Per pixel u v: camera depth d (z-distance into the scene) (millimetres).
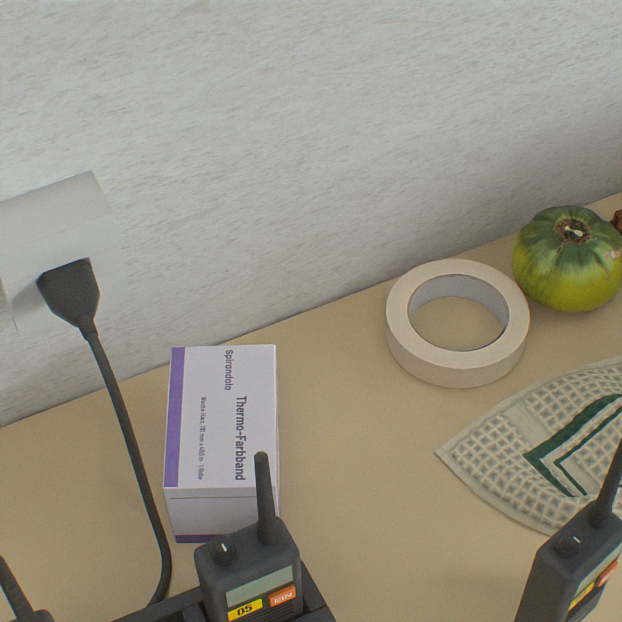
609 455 819
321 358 899
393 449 842
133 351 877
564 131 930
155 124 730
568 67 875
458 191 922
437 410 865
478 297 931
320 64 758
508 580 768
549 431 843
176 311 867
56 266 712
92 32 656
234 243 844
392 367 893
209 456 751
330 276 923
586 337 909
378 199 883
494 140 897
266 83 748
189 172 773
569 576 648
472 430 849
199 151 764
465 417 860
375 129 827
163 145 745
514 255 909
